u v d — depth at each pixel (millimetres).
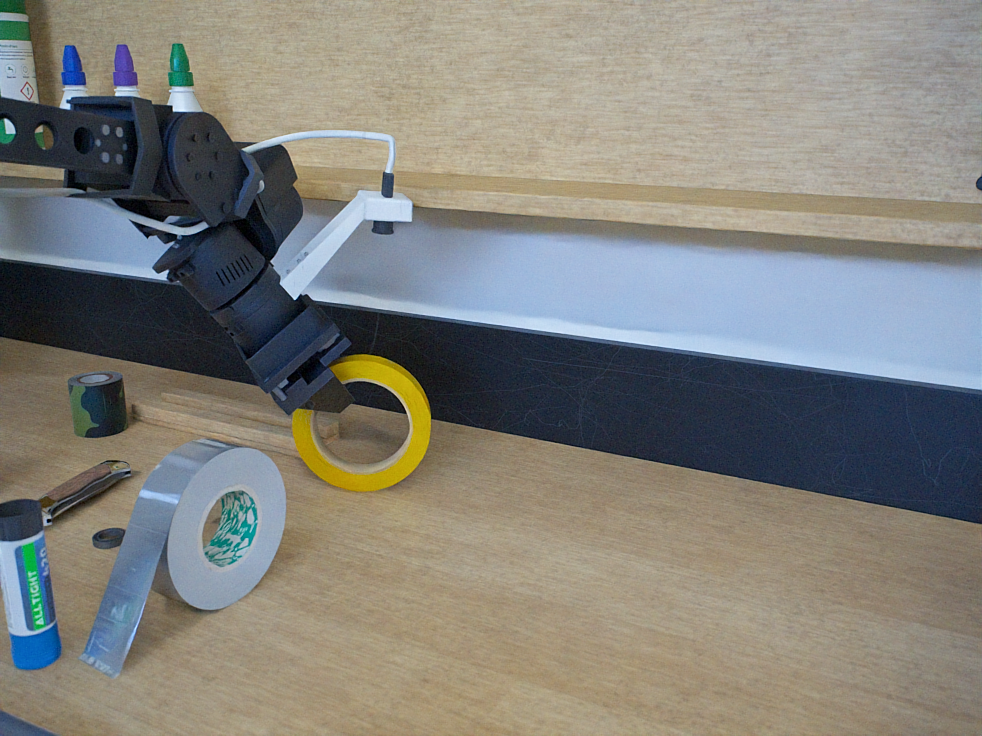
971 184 682
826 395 762
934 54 673
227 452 596
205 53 978
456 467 836
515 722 506
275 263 1033
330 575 655
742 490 791
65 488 753
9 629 545
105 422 900
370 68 891
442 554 684
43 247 1204
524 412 898
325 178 835
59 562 671
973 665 557
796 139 730
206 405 948
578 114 807
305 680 541
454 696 527
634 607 616
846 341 772
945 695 529
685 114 765
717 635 586
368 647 572
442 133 872
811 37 707
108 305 1132
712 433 815
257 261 705
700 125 761
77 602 620
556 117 817
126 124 594
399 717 510
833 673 549
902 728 503
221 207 659
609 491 788
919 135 690
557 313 888
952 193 689
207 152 641
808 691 533
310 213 994
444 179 829
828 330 776
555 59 804
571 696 528
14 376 1084
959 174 684
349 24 890
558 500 771
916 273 734
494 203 743
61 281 1161
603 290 860
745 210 654
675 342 840
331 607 615
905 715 513
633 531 719
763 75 730
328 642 577
